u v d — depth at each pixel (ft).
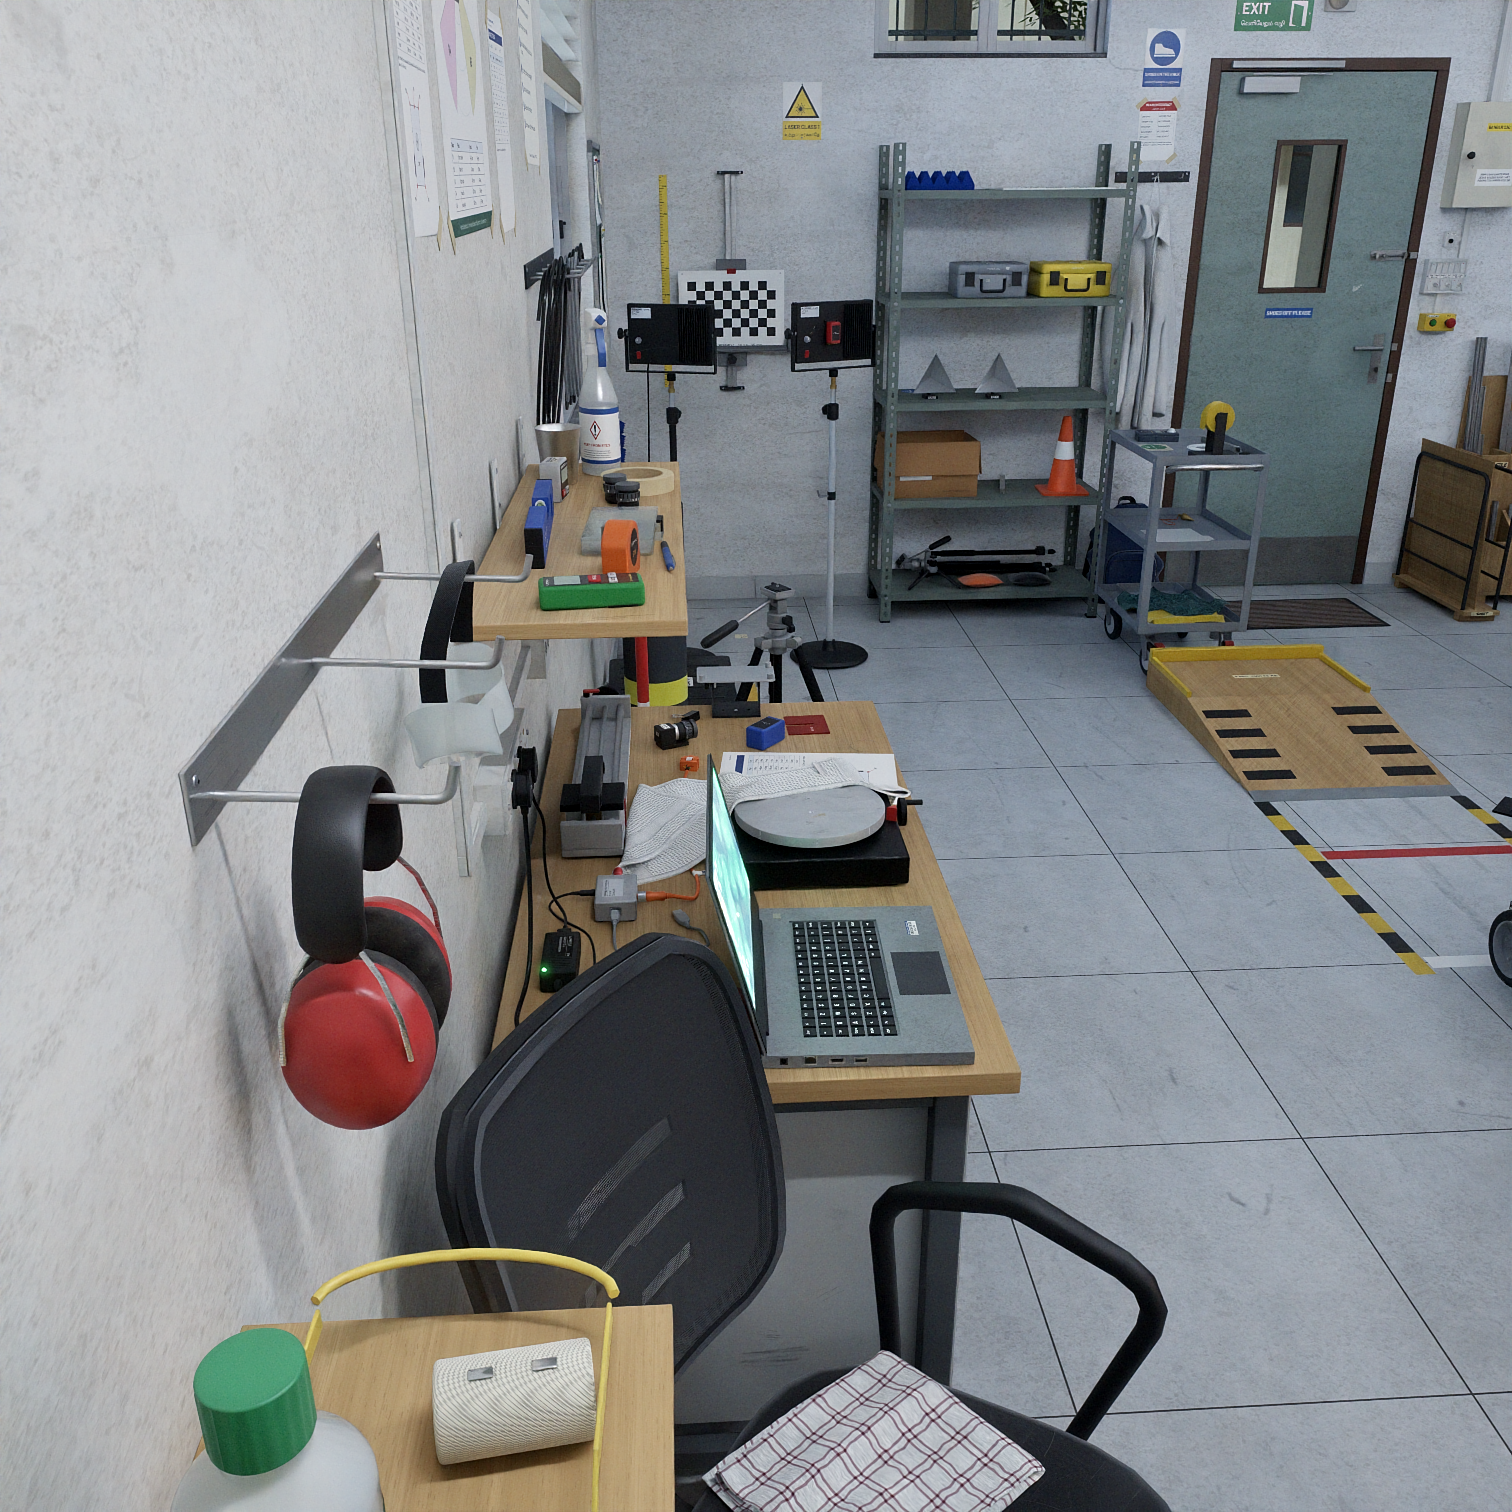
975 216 17.941
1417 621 18.506
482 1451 2.109
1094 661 17.061
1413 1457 6.448
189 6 2.347
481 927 5.408
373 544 3.618
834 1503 4.404
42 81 1.781
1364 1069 9.247
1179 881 11.727
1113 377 17.506
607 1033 4.162
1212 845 12.354
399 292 4.119
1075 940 10.832
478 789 5.291
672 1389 2.288
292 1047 2.320
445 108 5.075
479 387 5.795
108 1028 1.900
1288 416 19.209
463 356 5.368
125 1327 1.928
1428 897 11.441
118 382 1.999
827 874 6.334
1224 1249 7.705
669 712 8.510
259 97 2.741
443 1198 3.487
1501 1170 8.301
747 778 7.527
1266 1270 7.555
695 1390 5.903
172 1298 2.104
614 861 6.655
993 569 19.218
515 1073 3.760
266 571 2.696
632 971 4.261
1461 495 18.459
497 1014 5.792
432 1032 2.411
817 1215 5.573
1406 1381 6.855
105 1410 1.855
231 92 2.563
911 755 14.320
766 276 17.946
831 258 18.036
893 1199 4.926
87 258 1.904
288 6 2.975
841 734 8.156
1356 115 17.746
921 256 18.093
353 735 3.377
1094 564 18.453
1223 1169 8.325
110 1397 1.872
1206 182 17.938
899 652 17.430
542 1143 3.926
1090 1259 4.620
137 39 2.109
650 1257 4.290
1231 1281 7.482
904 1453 4.573
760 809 6.585
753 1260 4.947
